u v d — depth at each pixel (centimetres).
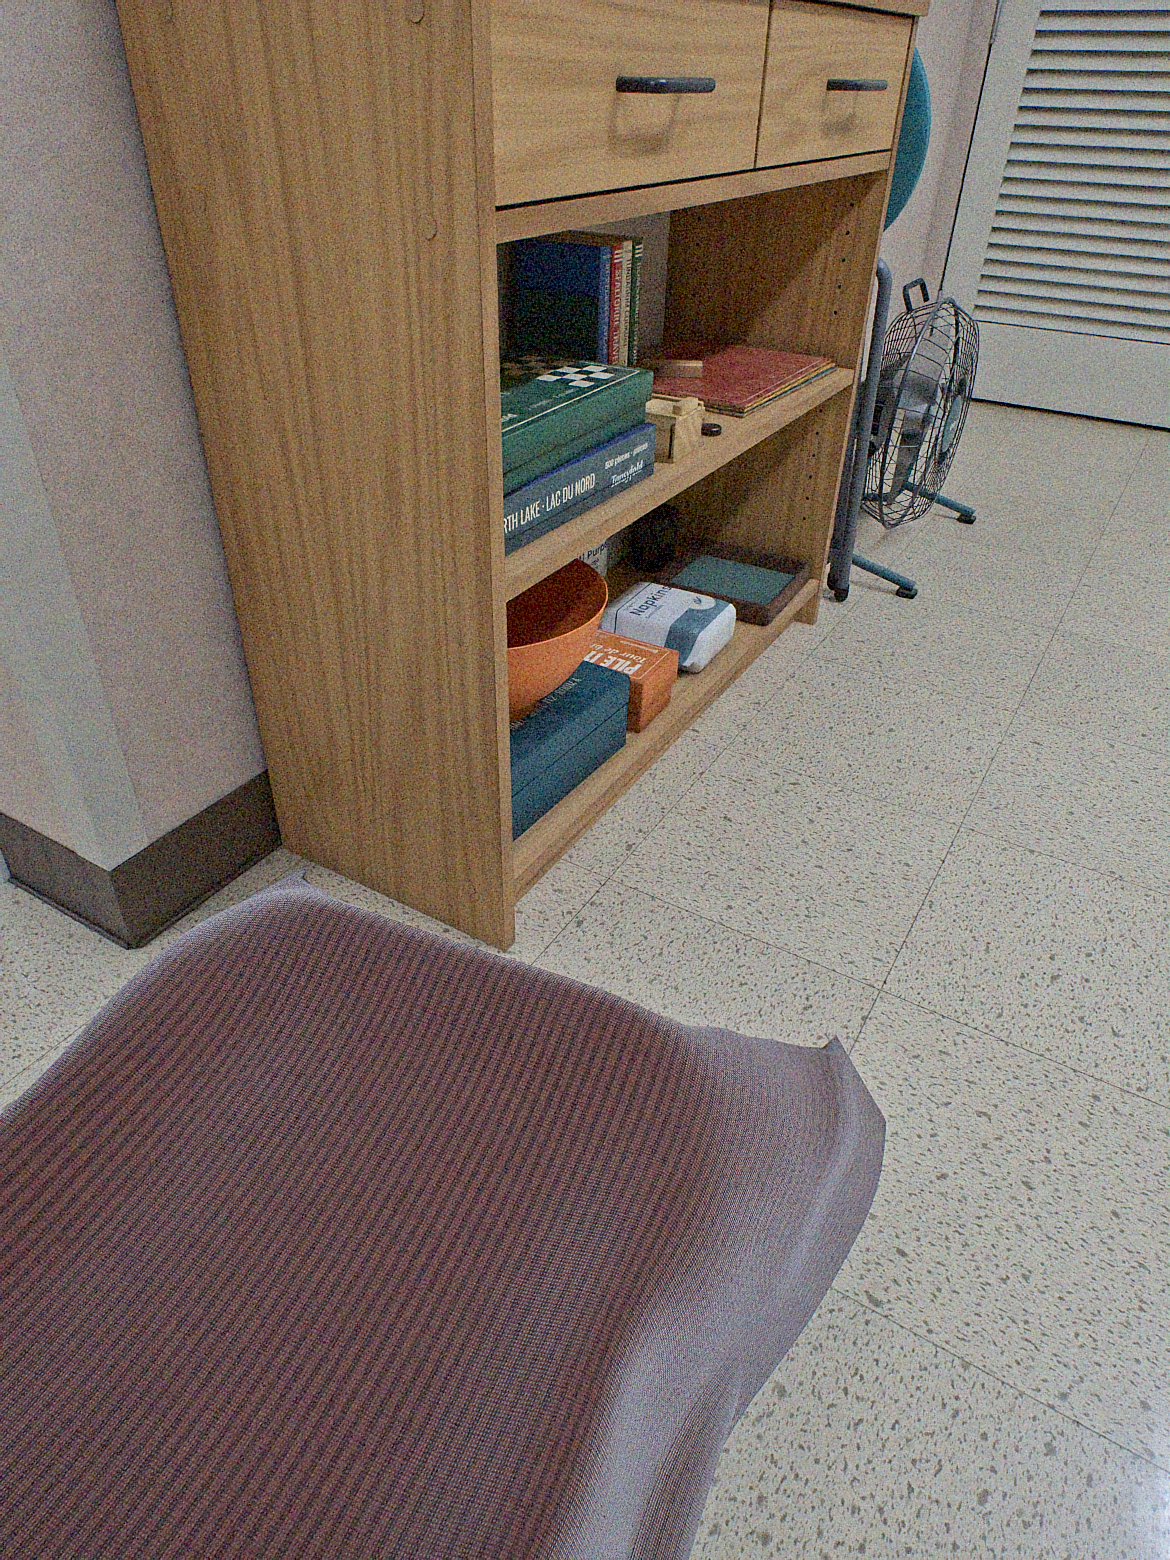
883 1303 72.5
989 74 236.9
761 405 121.1
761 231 136.1
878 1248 75.9
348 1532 43.7
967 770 128.4
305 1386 48.6
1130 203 237.1
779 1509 61.9
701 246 141.2
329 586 87.3
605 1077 59.7
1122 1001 96.7
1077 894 109.2
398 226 66.3
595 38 67.6
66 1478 44.8
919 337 158.4
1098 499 212.2
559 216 70.4
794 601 150.2
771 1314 60.8
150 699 92.1
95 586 83.6
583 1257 52.1
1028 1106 86.6
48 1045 89.8
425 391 71.7
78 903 101.3
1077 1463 64.3
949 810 121.3
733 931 103.5
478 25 57.9
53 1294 52.1
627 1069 59.7
